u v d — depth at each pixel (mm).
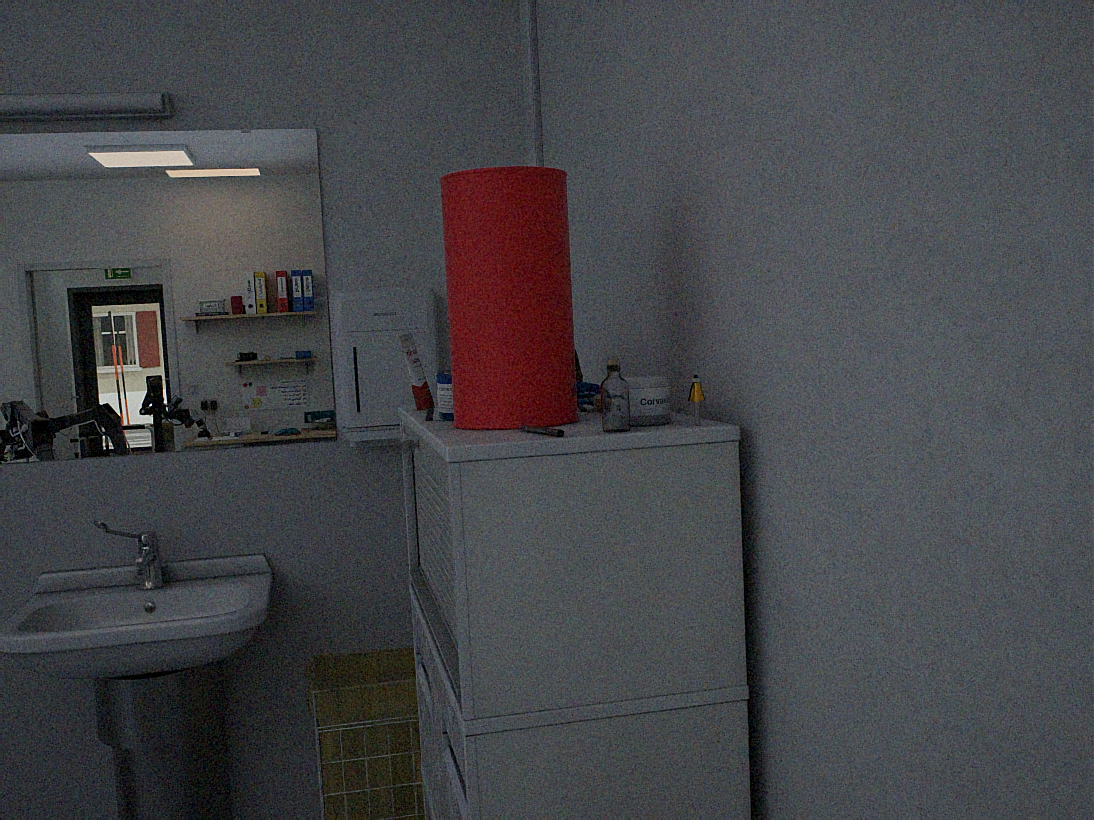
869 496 1203
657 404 1548
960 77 983
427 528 2042
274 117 2777
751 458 1530
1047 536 907
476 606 1436
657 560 1486
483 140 2895
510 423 1604
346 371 2733
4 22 2626
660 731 1504
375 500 2893
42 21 2644
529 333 1598
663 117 1802
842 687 1298
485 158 2900
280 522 2844
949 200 1014
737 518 1506
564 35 2426
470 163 2892
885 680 1194
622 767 1496
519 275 1588
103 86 2684
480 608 1437
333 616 2890
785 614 1449
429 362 2776
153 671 2428
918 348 1085
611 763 1492
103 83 2684
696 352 1722
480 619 1438
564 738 1475
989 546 989
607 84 2115
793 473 1396
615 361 1484
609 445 1456
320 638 2887
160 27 2703
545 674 1463
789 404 1394
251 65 2756
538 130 2714
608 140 2135
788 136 1343
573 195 2444
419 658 2240
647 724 1499
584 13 2246
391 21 2822
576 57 2335
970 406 1004
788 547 1426
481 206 1583
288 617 2865
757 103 1427
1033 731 941
